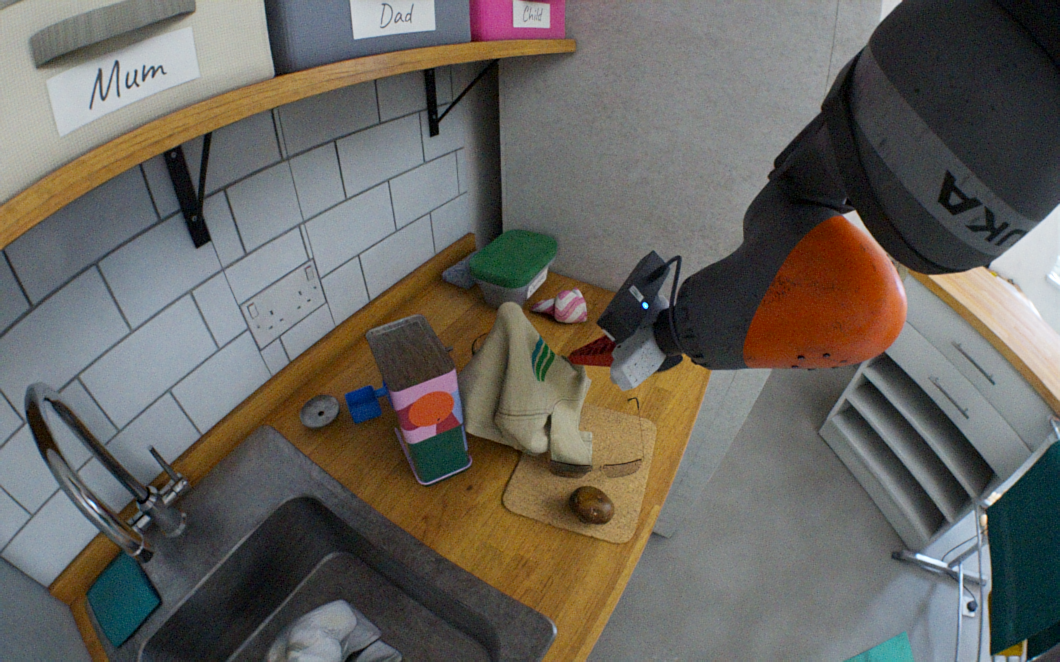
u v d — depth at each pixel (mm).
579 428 619
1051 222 912
